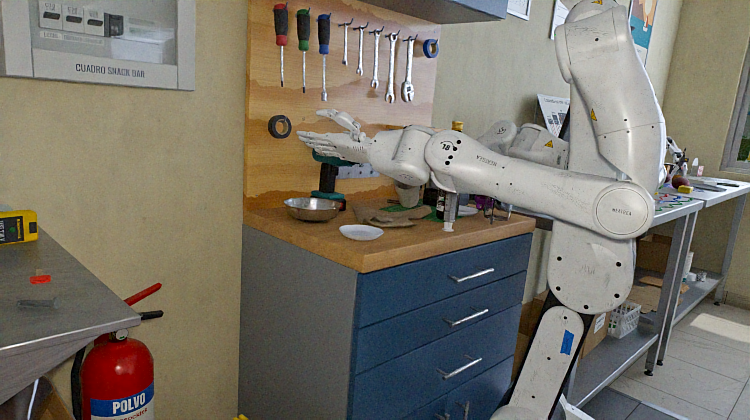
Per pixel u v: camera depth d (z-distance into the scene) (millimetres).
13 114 968
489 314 1475
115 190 1130
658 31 3420
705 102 3620
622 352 2206
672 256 2364
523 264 1567
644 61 3332
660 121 735
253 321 1368
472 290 1376
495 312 1500
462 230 1324
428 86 1765
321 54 1408
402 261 1124
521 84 2286
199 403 1407
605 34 731
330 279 1115
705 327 3177
